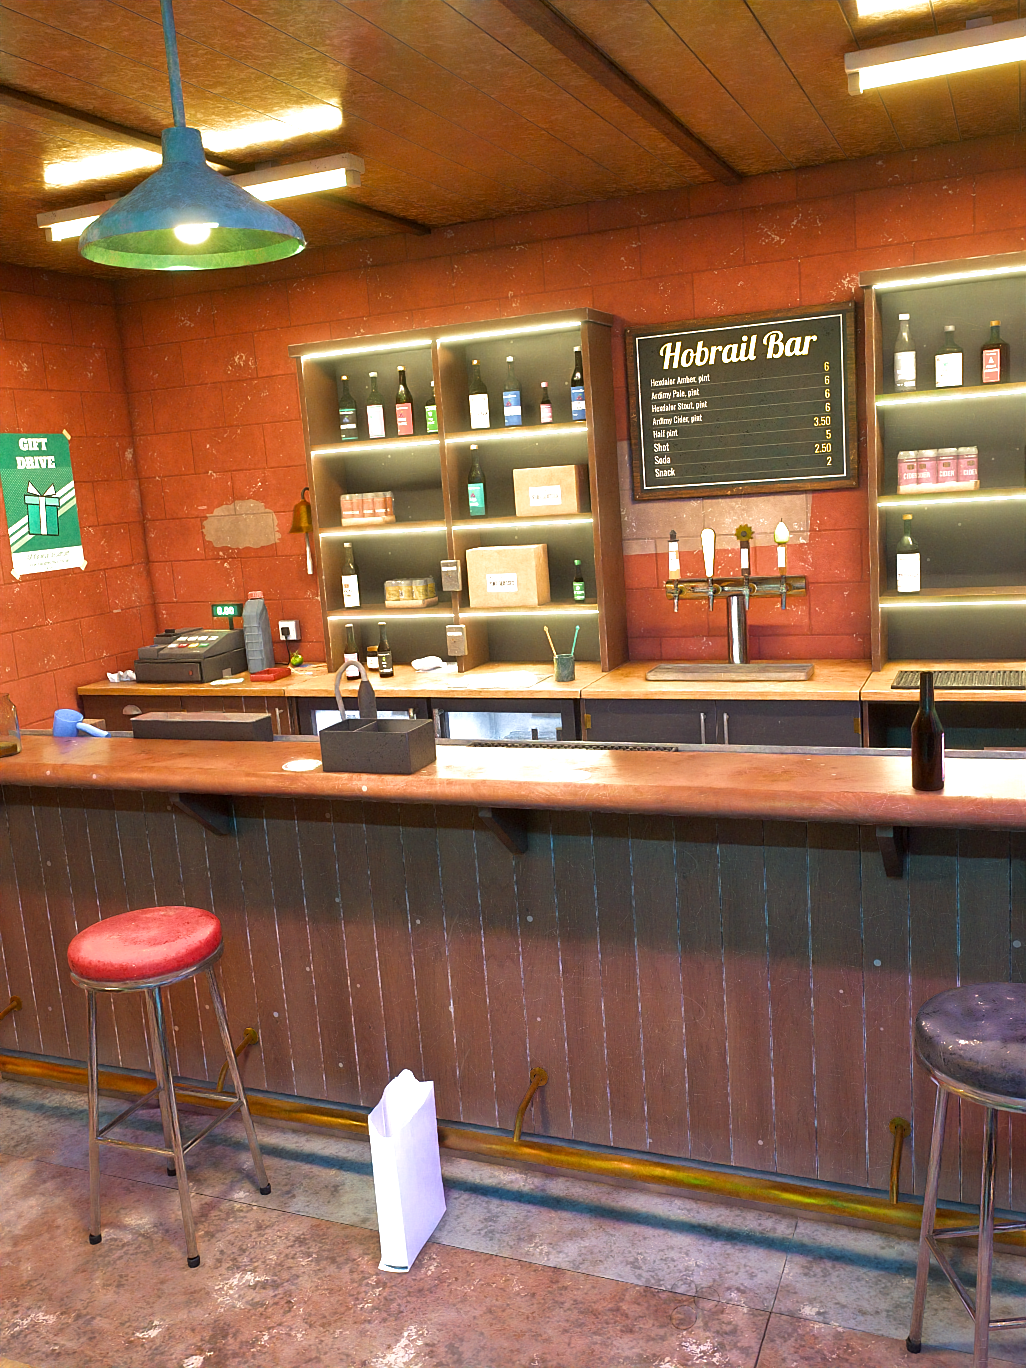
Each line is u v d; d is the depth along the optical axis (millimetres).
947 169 4220
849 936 2591
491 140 3721
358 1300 2607
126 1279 2734
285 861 3140
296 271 5280
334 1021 3178
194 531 5755
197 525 5742
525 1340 2450
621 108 3484
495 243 4906
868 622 4621
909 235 4307
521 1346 2434
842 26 2936
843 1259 2621
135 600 5808
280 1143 3250
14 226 4392
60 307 5354
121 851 3354
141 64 2834
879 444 4317
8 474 5079
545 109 3438
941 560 4462
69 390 5405
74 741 3451
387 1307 2578
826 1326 2426
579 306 4821
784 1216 2782
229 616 5514
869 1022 2611
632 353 4753
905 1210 2472
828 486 4561
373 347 4882
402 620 5393
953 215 4240
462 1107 3071
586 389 4586
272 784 2786
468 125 3540
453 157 3889
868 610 4612
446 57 2944
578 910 2834
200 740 3335
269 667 5457
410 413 5063
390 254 5093
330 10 2594
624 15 2754
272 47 2788
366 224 4818
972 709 4525
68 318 5399
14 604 5112
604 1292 2574
